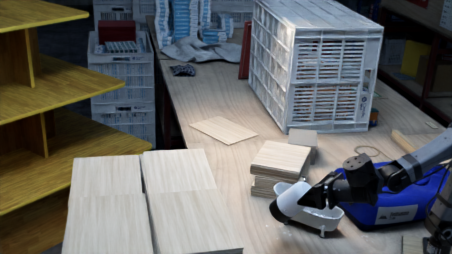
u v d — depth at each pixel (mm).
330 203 1507
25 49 2706
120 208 1340
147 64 3710
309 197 1553
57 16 2634
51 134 3127
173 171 1566
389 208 1779
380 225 1811
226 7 4159
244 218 1851
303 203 1571
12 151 2957
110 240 1220
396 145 2439
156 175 1540
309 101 2514
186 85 3015
